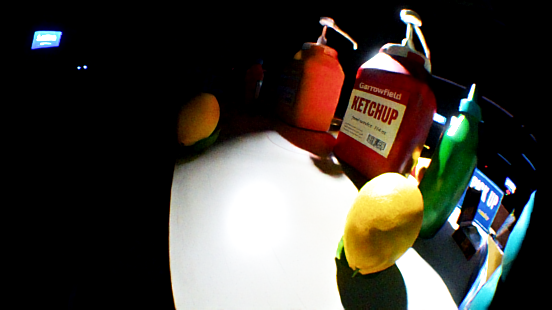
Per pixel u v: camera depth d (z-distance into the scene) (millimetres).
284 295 69
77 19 599
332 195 173
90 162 1211
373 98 212
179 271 66
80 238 524
